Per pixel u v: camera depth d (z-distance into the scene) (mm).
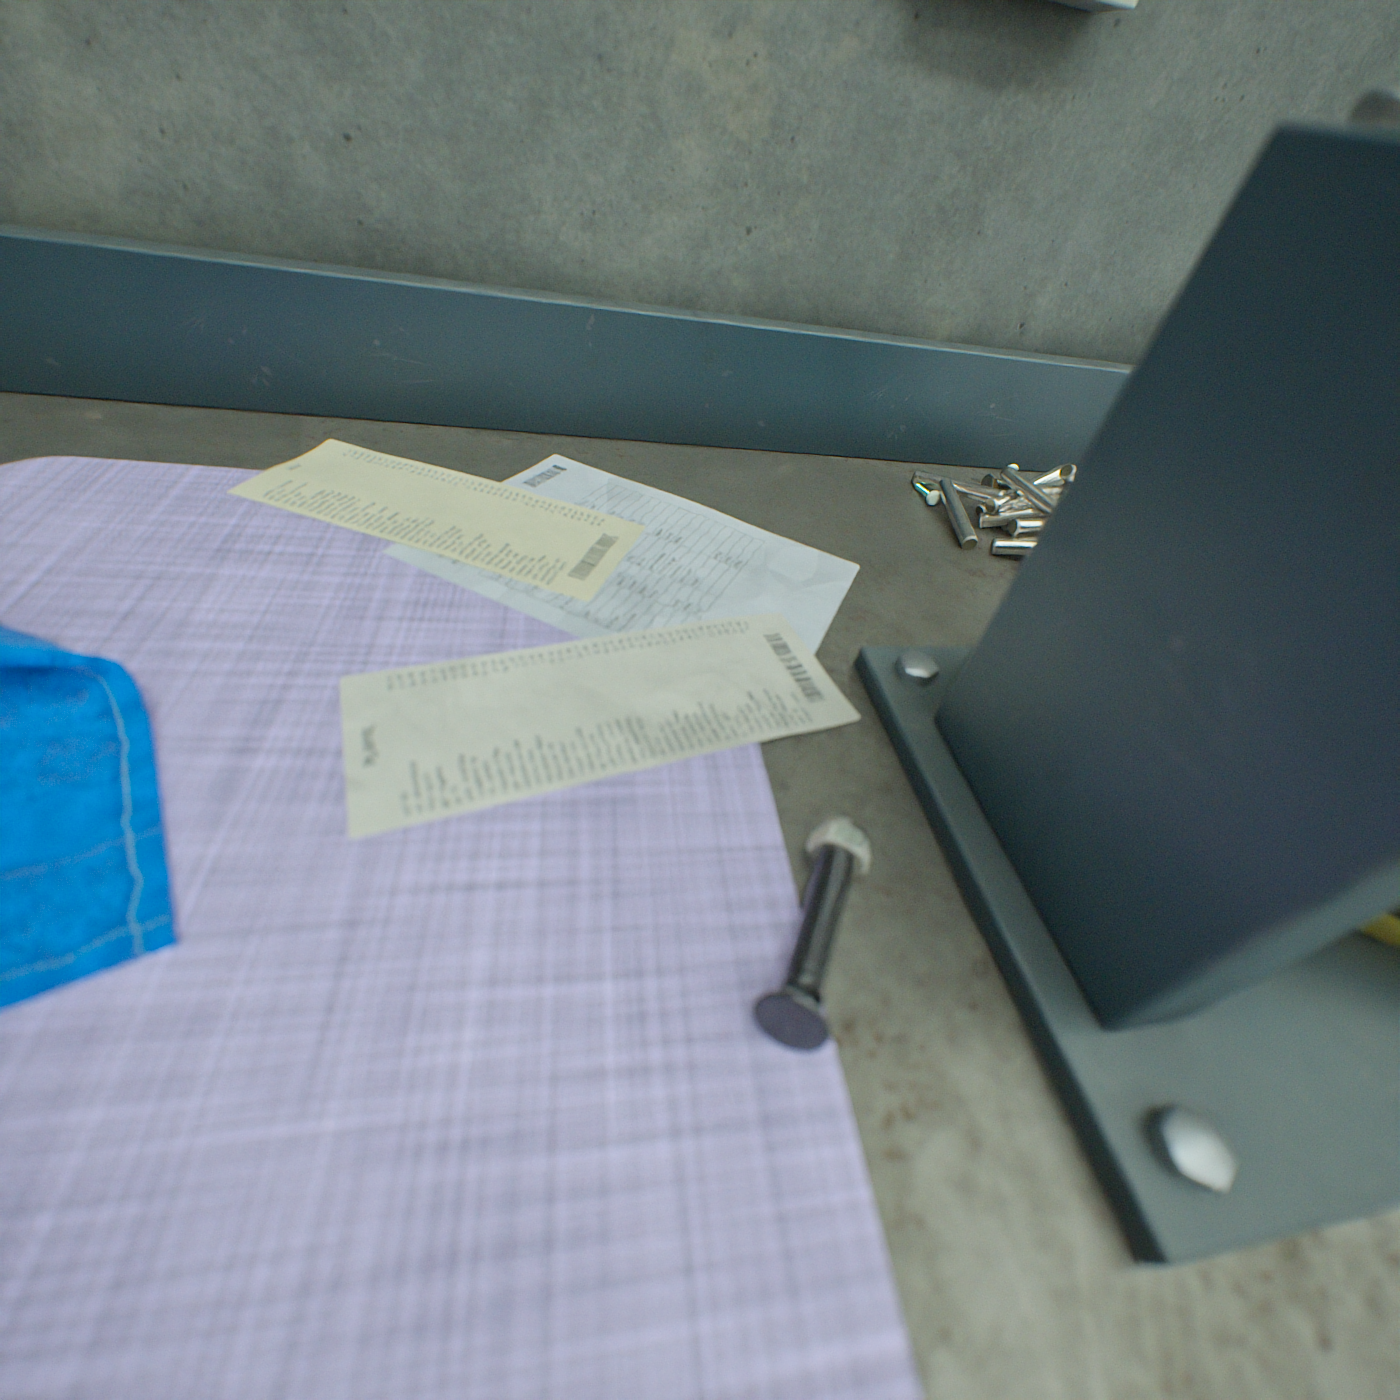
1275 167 135
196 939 174
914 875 225
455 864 200
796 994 166
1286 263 133
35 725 206
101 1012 159
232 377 376
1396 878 124
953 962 204
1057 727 197
